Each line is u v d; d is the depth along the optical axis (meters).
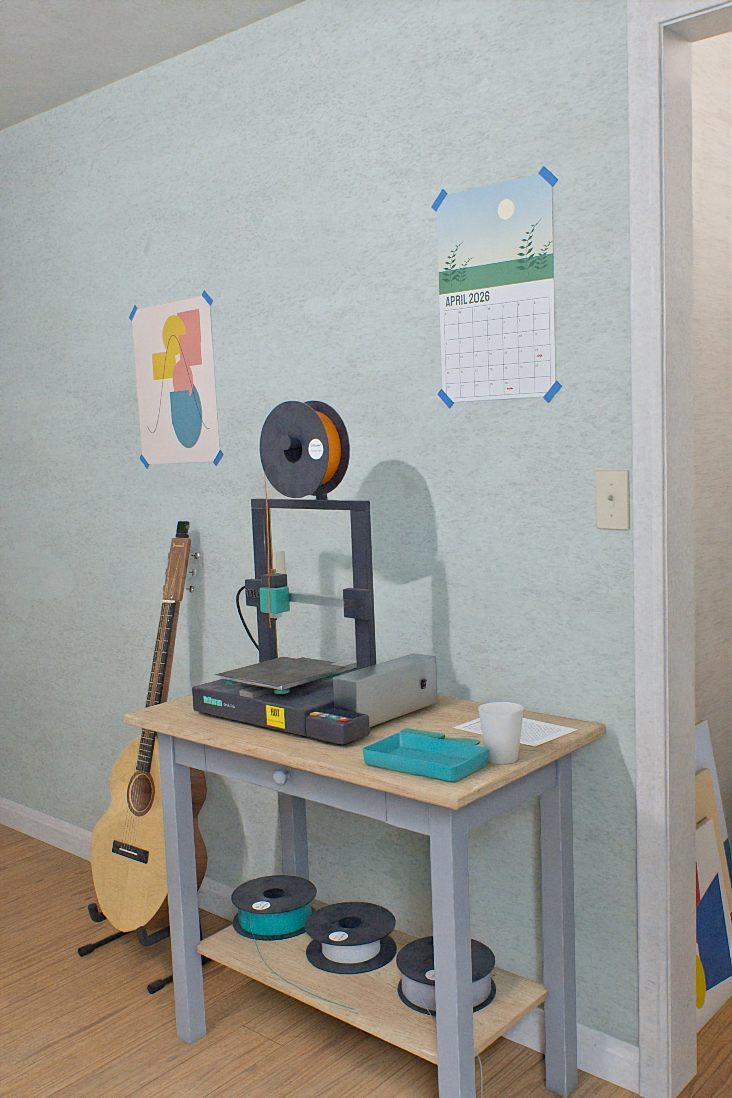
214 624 2.836
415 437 2.303
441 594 2.304
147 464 2.949
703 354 2.541
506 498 2.162
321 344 2.459
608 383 1.979
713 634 2.661
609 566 2.021
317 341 2.466
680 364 1.946
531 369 2.085
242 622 2.556
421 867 2.434
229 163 2.597
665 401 1.908
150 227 2.828
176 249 2.767
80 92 2.934
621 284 1.939
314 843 2.668
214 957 2.289
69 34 2.513
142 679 3.086
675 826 2.020
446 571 2.287
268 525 2.323
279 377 2.564
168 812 2.281
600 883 2.115
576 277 1.999
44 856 3.421
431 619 2.330
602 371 1.985
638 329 1.911
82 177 3.006
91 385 3.091
